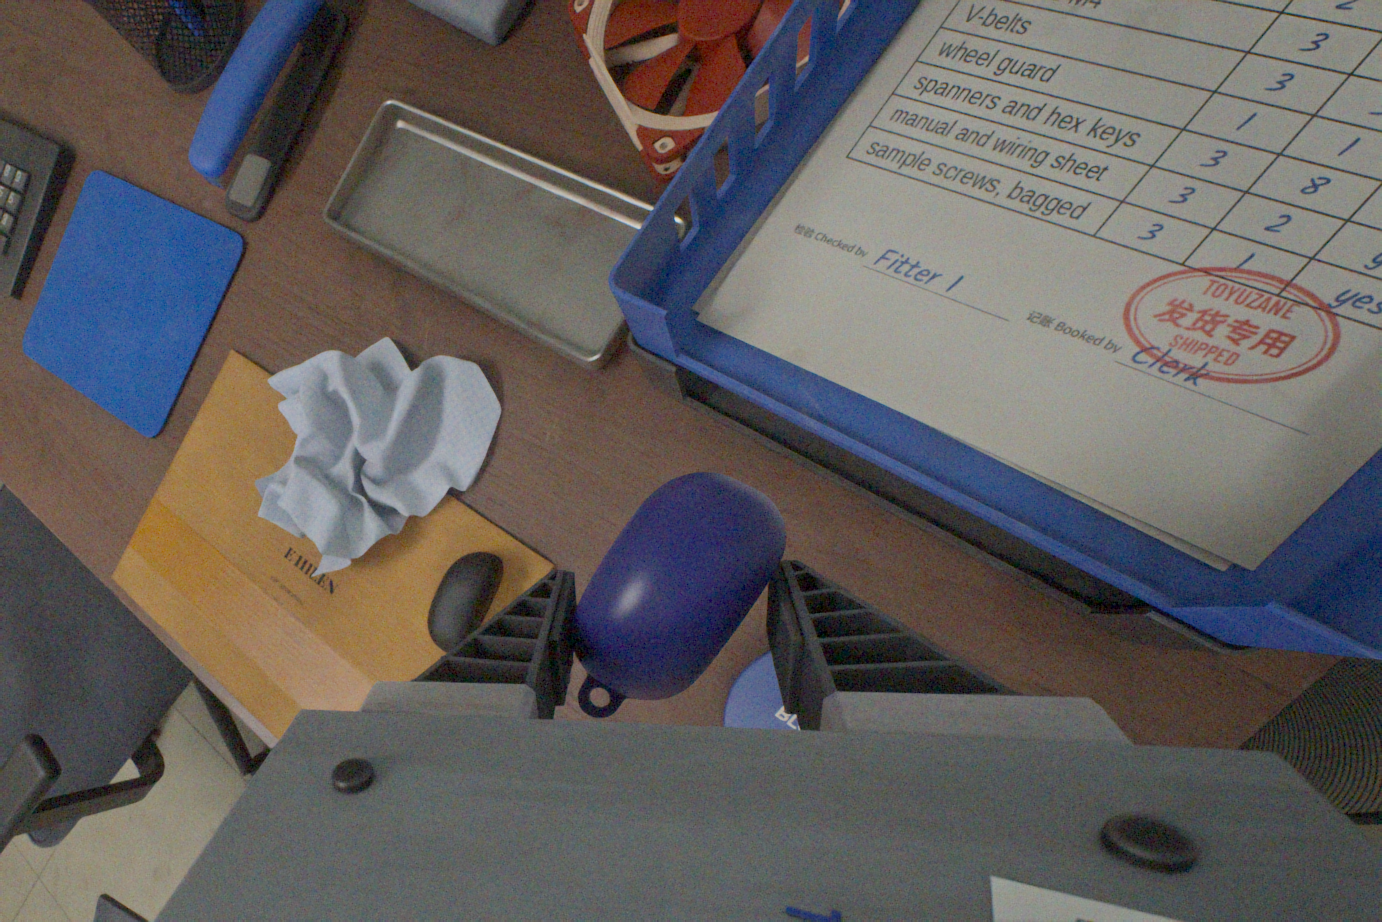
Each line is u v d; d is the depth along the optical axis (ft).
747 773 0.280
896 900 0.221
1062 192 0.874
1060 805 0.238
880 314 0.959
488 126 1.461
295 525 1.584
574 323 1.364
